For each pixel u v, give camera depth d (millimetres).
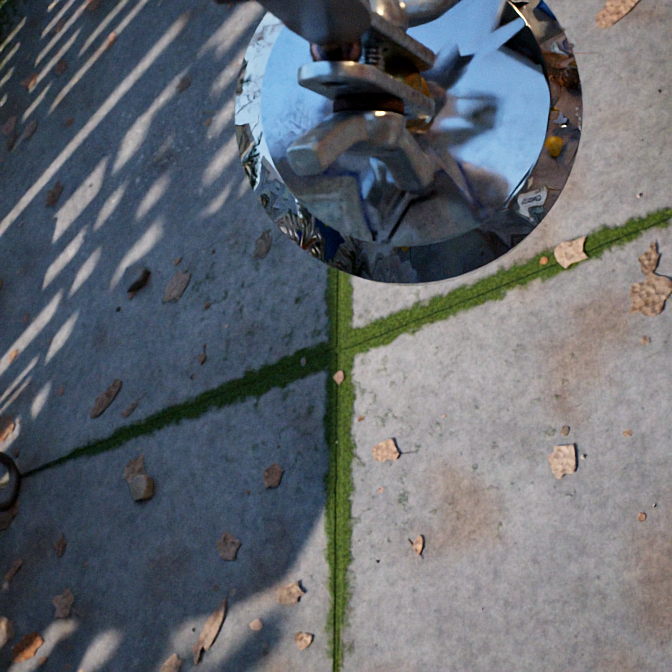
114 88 2837
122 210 2548
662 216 1588
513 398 1623
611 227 1640
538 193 171
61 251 2648
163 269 2339
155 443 2108
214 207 2317
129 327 2328
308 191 173
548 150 168
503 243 173
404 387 1769
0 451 2323
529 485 1542
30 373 2503
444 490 1632
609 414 1507
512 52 168
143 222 2468
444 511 1616
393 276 176
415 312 1823
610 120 1728
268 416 1941
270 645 1715
